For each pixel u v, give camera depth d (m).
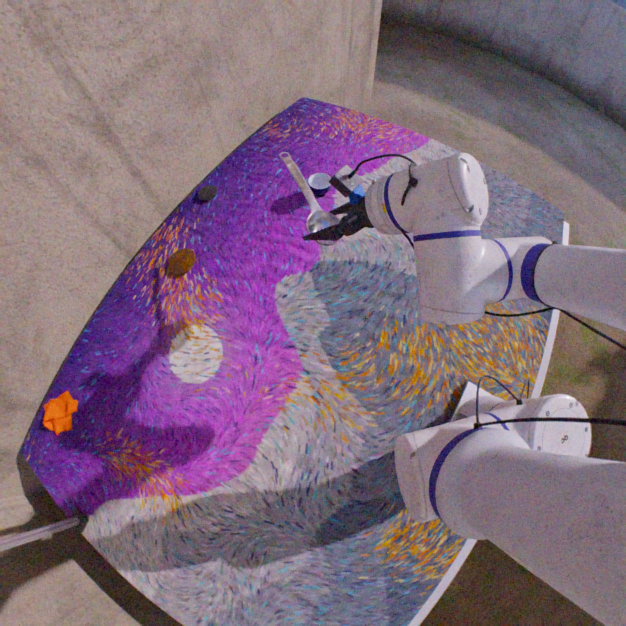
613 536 0.085
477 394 0.384
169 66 0.587
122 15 0.375
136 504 0.587
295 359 0.713
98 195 0.656
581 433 0.346
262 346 0.726
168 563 0.534
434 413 0.657
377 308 0.751
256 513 0.589
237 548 0.557
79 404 0.677
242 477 0.619
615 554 0.077
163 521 0.575
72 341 0.801
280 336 0.733
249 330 0.741
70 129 0.468
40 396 0.729
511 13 2.222
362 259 0.801
